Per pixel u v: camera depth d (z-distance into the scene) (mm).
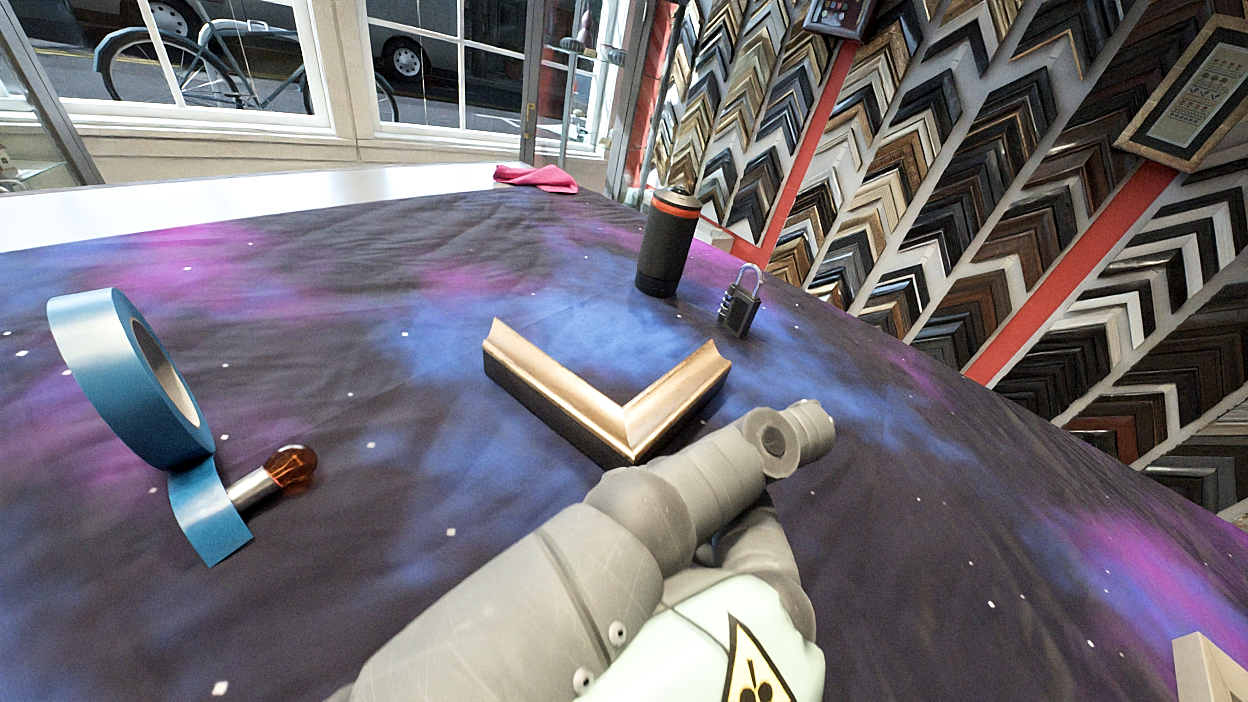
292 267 334
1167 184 904
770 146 1722
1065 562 325
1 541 130
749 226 1934
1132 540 384
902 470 364
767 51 1568
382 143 1519
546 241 534
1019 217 1139
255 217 380
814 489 312
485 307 374
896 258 1482
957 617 251
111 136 987
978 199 1215
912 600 253
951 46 1146
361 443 226
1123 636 274
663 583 56
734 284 457
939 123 1222
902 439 406
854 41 1289
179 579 146
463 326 342
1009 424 516
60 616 122
